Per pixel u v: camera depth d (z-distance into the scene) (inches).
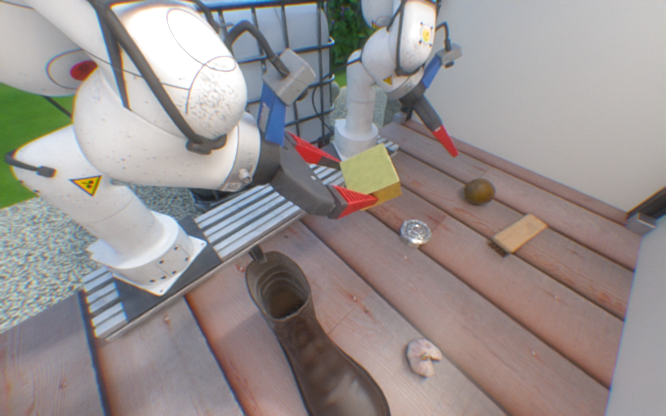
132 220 14.82
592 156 26.02
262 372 15.95
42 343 16.93
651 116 21.73
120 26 4.00
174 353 16.62
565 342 17.43
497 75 28.46
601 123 24.25
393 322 18.20
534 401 15.11
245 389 15.32
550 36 23.73
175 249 17.48
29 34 5.01
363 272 20.98
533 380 15.85
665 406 12.27
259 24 48.18
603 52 21.85
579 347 17.22
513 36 25.69
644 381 14.04
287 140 11.74
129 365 16.11
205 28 5.45
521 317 18.58
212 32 5.65
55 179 11.29
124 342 17.04
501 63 27.61
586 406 14.98
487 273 21.08
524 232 22.23
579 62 23.22
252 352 16.73
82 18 4.10
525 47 25.45
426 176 30.00
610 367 16.41
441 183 29.14
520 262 21.87
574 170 27.77
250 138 7.75
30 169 10.65
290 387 15.42
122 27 4.02
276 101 7.84
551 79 25.26
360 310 18.77
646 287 18.92
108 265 15.90
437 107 35.78
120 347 16.82
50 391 15.12
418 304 19.15
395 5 13.79
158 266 16.80
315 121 70.28
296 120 65.25
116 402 14.80
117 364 16.14
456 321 18.31
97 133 5.37
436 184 29.00
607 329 18.07
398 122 38.59
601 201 27.40
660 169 22.96
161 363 16.21
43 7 4.09
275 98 7.77
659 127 21.72
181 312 18.48
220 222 23.64
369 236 23.62
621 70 21.63
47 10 4.11
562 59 23.94
